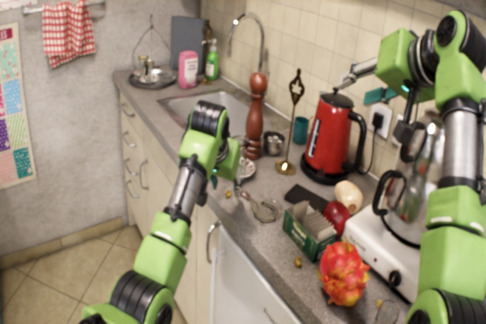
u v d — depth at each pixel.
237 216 0.824
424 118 0.649
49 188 1.646
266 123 1.369
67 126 1.607
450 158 0.307
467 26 0.310
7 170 1.423
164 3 1.729
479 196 0.277
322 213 0.870
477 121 0.300
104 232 1.998
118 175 1.938
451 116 0.318
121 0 1.559
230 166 0.662
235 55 1.659
